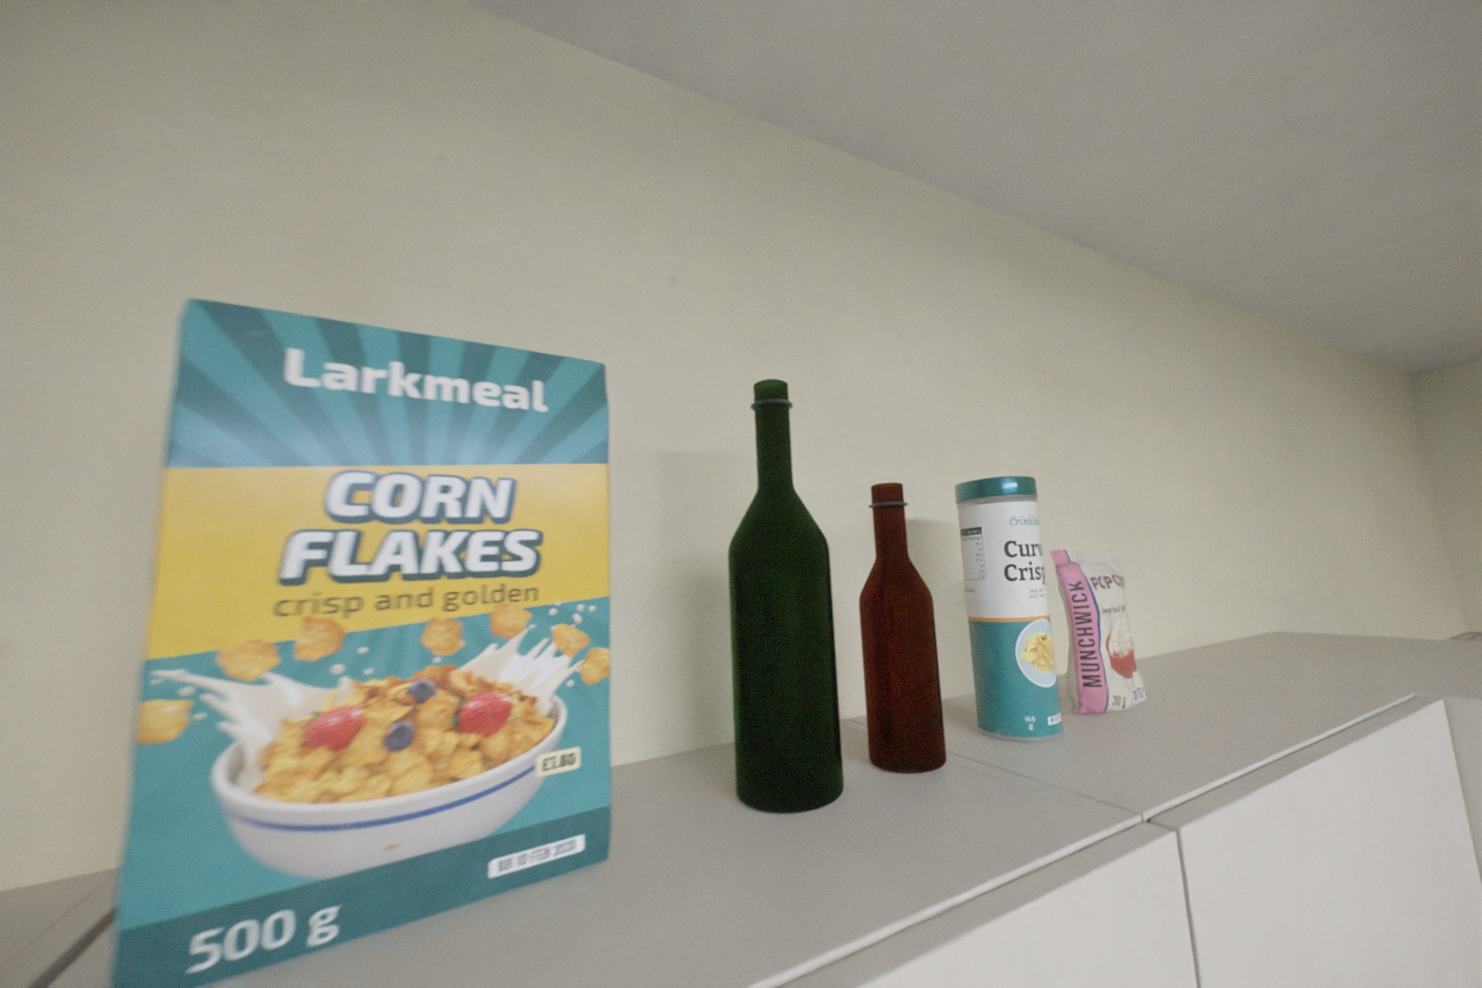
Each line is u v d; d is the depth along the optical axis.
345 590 0.271
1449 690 0.594
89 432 0.361
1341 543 1.327
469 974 0.229
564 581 0.324
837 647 0.610
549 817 0.304
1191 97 0.666
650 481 0.536
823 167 0.704
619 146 0.572
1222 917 0.333
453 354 0.312
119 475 0.365
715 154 0.628
